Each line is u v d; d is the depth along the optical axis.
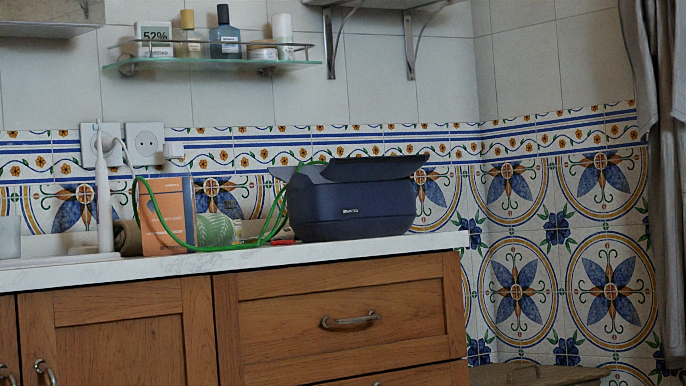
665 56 2.606
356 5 2.892
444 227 3.042
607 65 2.825
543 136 2.977
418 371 2.350
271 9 2.777
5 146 2.390
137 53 2.469
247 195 2.710
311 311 2.222
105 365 1.979
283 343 2.183
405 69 2.999
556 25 2.932
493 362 3.112
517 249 3.056
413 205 2.433
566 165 2.928
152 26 2.482
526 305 3.041
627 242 2.804
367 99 2.924
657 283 2.671
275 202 2.404
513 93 3.043
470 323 3.074
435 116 3.047
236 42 2.561
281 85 2.781
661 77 2.609
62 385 1.934
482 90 3.121
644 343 2.781
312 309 2.224
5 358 1.874
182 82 2.630
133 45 2.567
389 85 2.966
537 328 3.018
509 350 3.090
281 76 2.782
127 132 2.535
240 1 2.729
